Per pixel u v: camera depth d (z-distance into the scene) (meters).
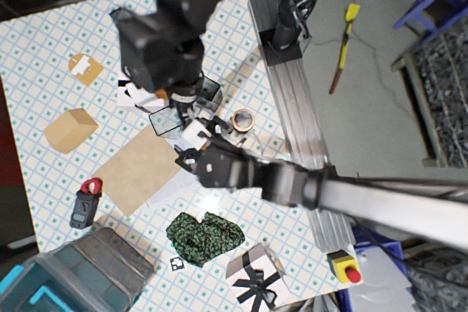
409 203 0.138
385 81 1.334
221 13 0.564
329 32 1.351
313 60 1.342
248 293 0.456
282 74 0.515
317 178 0.176
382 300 0.946
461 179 1.302
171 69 0.191
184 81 0.243
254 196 0.539
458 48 0.968
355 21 1.355
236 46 0.559
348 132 1.318
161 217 0.537
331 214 0.497
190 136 0.238
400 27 1.352
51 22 0.564
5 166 0.824
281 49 0.496
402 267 0.980
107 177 0.538
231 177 0.180
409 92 1.330
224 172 0.185
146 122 0.550
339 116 1.323
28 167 0.544
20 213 0.841
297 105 0.517
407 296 0.951
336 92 1.331
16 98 0.554
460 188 0.157
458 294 0.980
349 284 0.528
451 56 1.031
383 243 0.986
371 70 1.338
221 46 0.560
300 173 0.188
